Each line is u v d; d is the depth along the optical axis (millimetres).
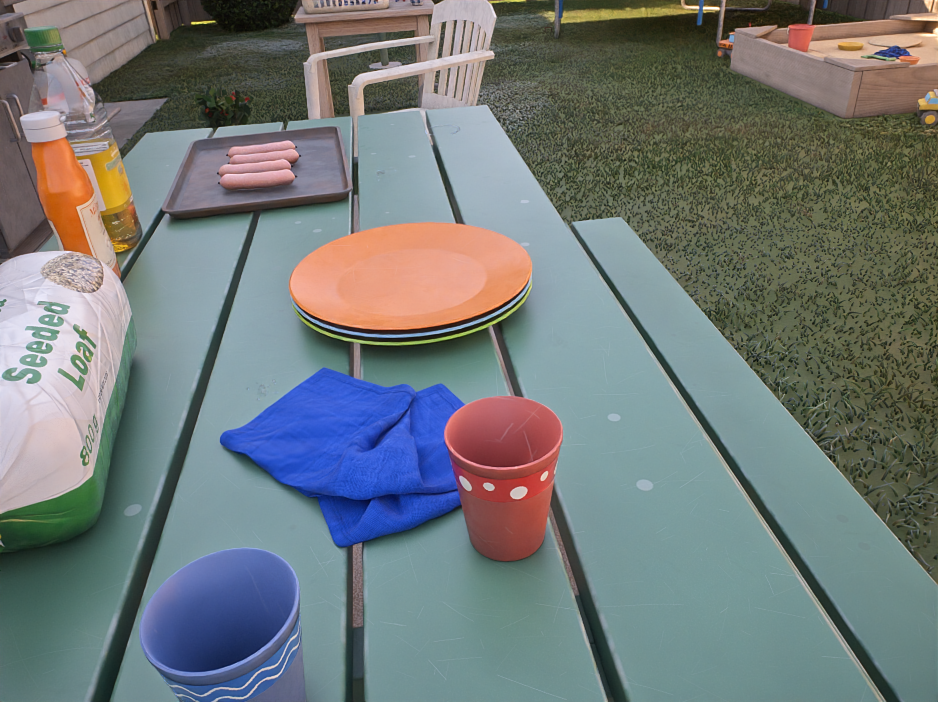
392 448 557
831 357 1978
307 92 2661
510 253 837
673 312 1361
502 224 1007
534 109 4384
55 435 487
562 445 597
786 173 3162
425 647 442
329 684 424
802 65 4234
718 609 455
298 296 765
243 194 1163
